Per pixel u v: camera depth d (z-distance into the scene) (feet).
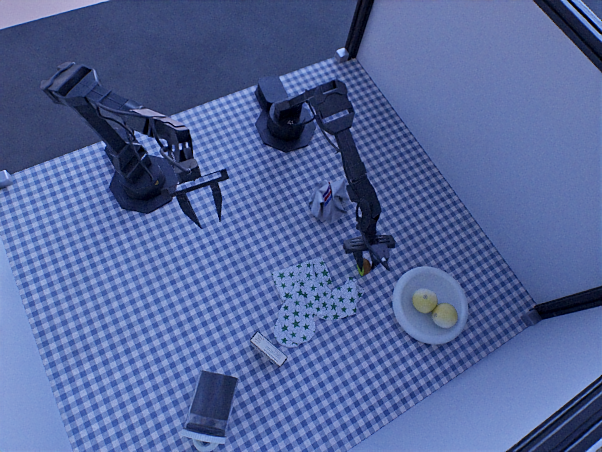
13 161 7.200
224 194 4.372
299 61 8.799
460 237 4.494
